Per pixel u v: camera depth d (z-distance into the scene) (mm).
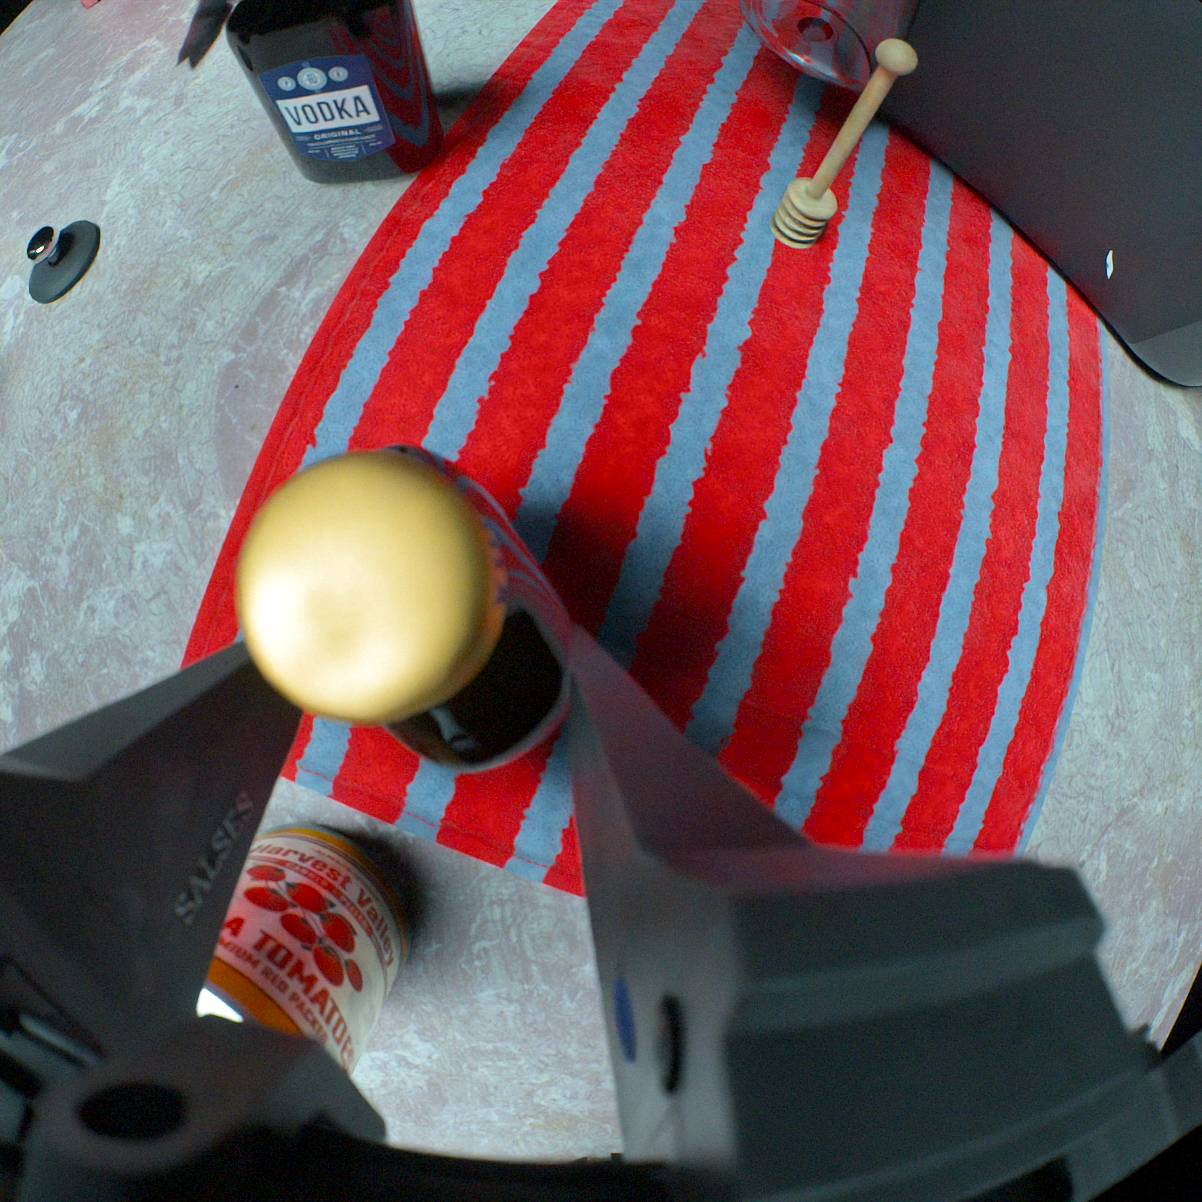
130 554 200
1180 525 237
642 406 214
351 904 165
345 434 207
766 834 54
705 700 210
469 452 209
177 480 203
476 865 204
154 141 209
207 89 212
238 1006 94
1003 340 229
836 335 222
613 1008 65
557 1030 202
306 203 213
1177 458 239
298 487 67
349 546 67
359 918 163
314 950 132
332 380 207
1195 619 234
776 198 225
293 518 67
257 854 165
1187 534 237
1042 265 236
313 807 201
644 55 226
